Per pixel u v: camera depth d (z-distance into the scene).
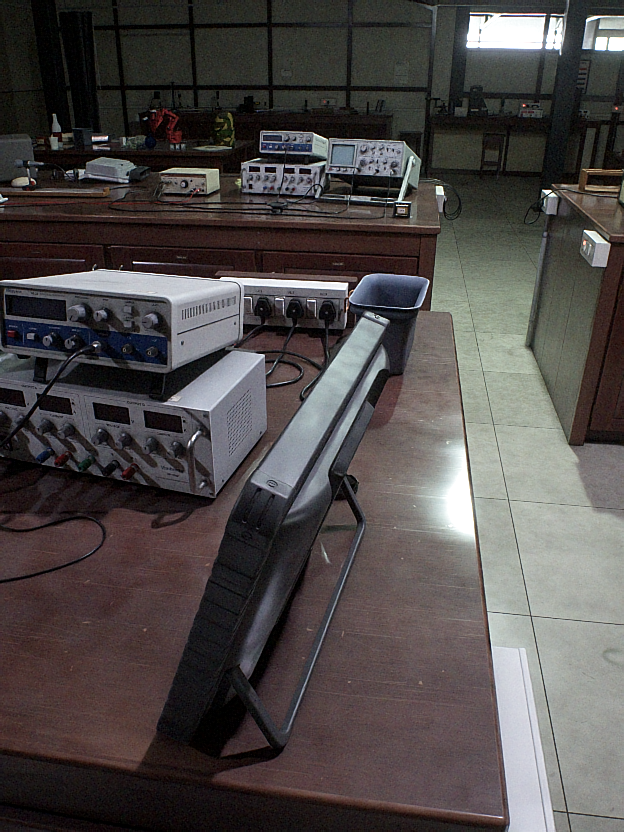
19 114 9.735
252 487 0.424
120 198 2.953
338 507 0.881
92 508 0.875
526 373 3.479
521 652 0.702
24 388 0.899
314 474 0.492
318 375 1.235
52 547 0.803
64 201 2.927
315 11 9.548
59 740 0.569
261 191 3.061
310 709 0.601
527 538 2.251
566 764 1.505
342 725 0.586
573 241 2.973
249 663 0.558
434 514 0.868
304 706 0.604
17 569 0.767
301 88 10.040
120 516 0.860
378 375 0.674
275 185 3.030
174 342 0.794
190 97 10.353
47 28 7.429
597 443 2.828
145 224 2.647
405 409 1.135
